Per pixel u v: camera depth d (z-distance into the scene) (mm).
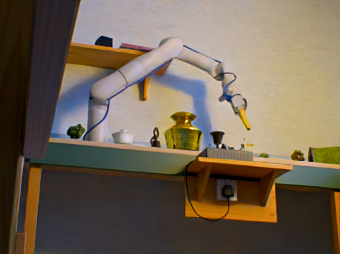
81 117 2732
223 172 2275
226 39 3109
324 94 3162
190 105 2913
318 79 3185
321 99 3145
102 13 2955
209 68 2708
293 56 3192
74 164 2165
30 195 2102
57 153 2161
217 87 2992
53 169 2563
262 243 2766
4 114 427
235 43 3116
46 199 2557
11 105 431
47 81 315
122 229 2604
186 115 2452
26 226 2060
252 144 2672
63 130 2686
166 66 2825
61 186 2595
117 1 3004
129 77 2496
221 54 3068
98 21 2933
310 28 3292
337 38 3321
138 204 2664
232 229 2748
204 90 2965
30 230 2060
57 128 2682
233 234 2741
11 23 454
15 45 448
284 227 2826
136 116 2812
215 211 2254
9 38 449
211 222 2732
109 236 2577
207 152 2167
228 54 3080
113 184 2664
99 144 2218
